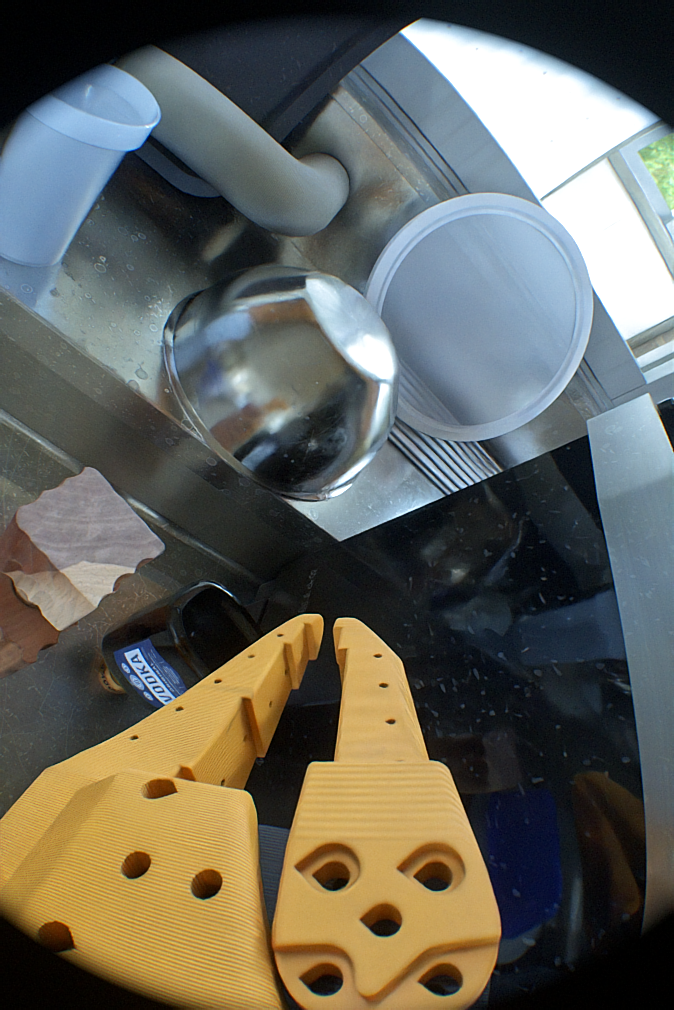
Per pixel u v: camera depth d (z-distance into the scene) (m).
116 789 0.052
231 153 0.287
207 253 0.338
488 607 0.194
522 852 0.126
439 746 0.170
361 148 0.358
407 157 0.359
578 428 0.532
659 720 0.094
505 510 0.221
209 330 0.258
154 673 0.219
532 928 0.110
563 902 0.109
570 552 0.180
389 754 0.069
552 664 0.158
